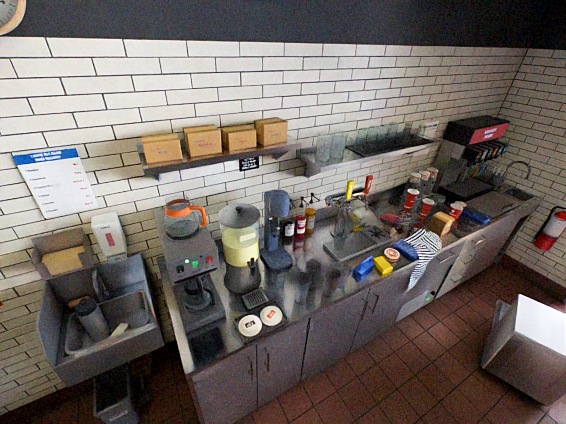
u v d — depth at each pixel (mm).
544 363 1753
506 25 2160
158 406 1830
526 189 2725
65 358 1229
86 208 1289
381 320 2057
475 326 2424
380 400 1906
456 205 2208
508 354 1883
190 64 1217
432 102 2184
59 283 1385
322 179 1996
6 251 1222
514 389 1996
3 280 1274
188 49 1186
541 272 2778
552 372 1743
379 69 1753
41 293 1392
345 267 1744
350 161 1700
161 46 1133
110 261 1372
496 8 2008
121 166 1286
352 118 1847
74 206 1259
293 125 1641
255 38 1296
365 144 1955
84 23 987
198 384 1260
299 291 1440
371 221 2186
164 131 1300
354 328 1867
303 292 1443
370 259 1729
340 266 1750
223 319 1401
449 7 1785
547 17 2317
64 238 1306
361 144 1946
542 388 1824
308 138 1744
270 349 1436
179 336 1315
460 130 2297
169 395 1887
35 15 920
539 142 2554
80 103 1094
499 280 2902
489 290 2780
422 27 1756
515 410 1883
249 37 1281
